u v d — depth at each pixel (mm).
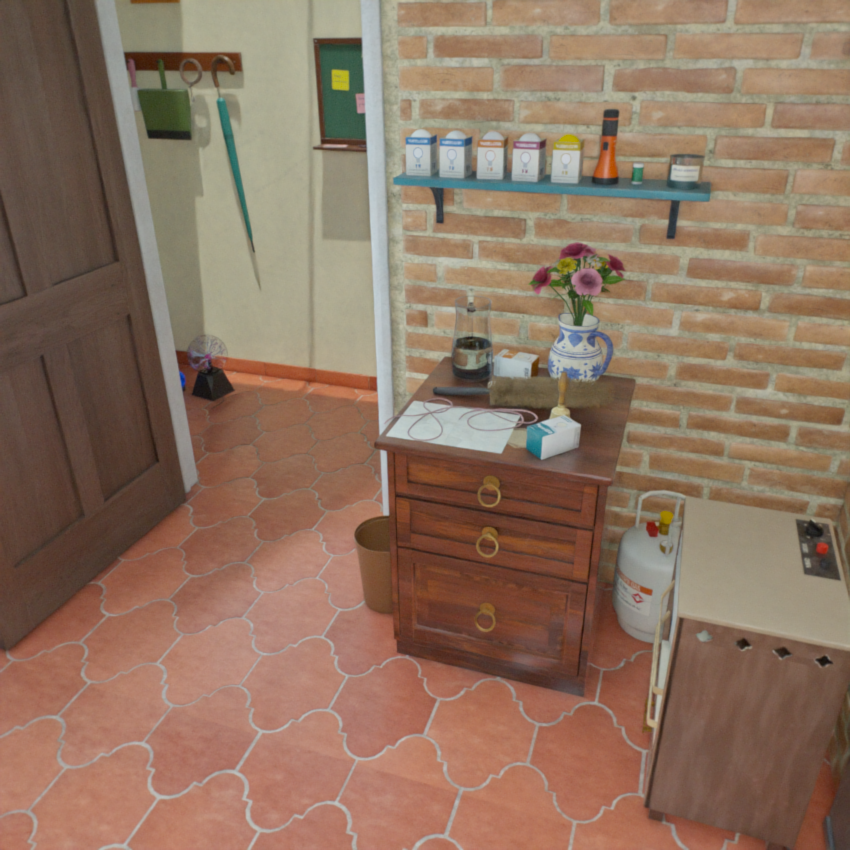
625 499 2409
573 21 1870
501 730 2043
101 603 2513
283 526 2886
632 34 1846
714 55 1809
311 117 3425
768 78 1794
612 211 2037
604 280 2008
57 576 2454
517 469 1800
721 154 1896
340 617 2439
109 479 2630
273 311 3944
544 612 2025
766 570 1610
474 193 2134
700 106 1863
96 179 2370
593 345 2056
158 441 2823
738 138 1867
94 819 1823
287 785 1901
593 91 1925
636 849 1745
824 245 1913
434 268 2272
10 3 2004
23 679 2218
